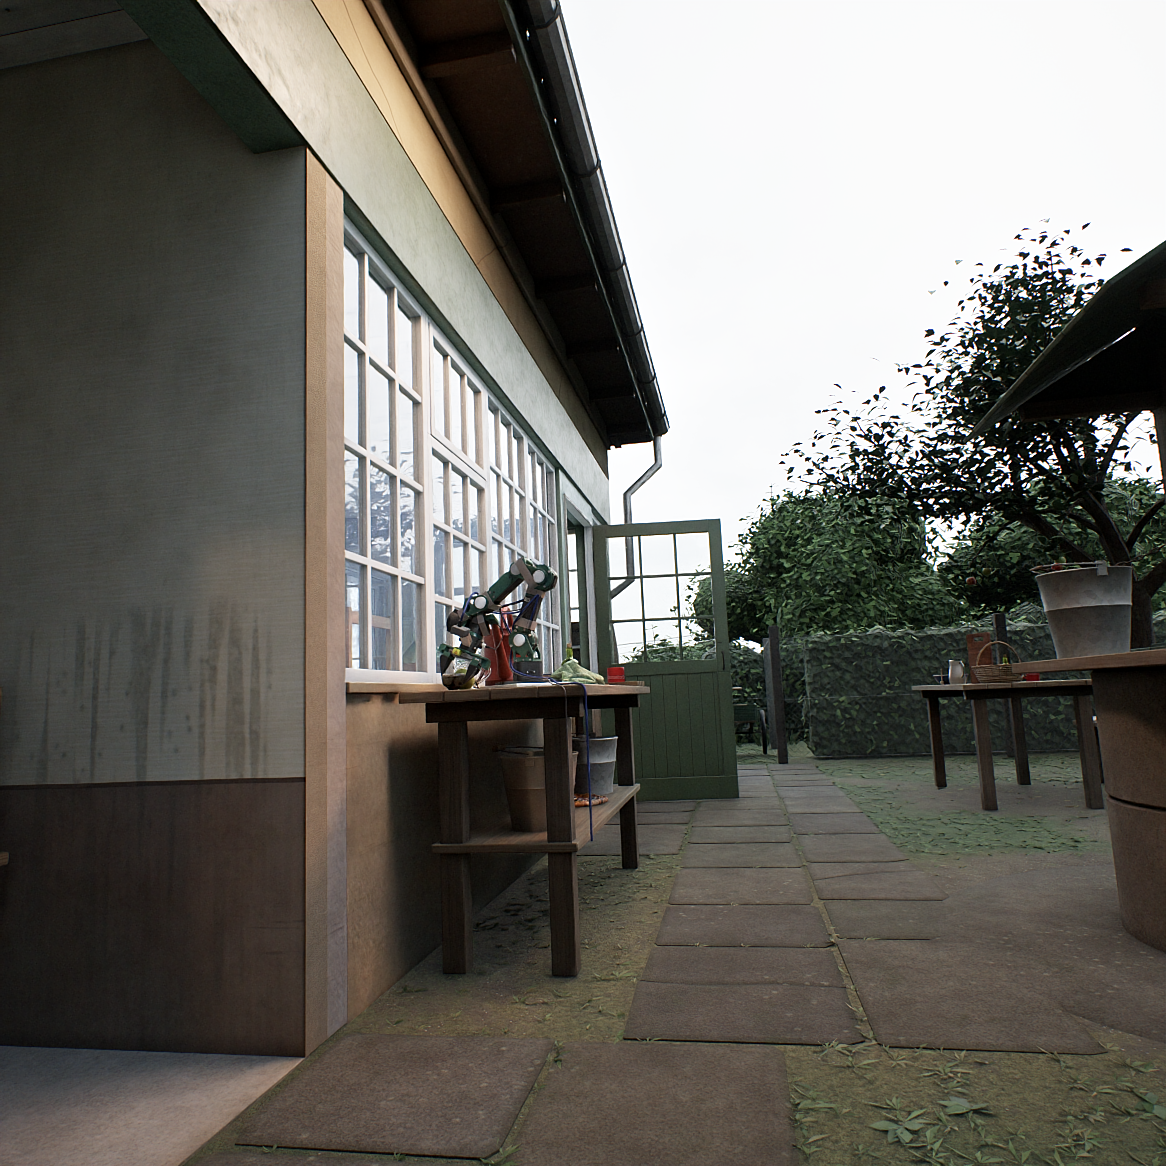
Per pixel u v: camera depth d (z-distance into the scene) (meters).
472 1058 1.785
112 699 2.031
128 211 2.203
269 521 2.011
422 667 2.835
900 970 2.215
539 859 3.986
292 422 2.033
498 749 2.617
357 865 2.135
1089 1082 1.569
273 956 1.873
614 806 3.047
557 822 2.345
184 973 1.908
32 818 2.031
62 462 2.144
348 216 2.441
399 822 2.411
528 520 4.409
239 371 2.079
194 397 2.094
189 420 2.088
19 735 2.067
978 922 2.626
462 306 3.329
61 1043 1.943
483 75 3.050
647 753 5.907
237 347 2.089
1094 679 2.581
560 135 3.559
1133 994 1.982
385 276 2.712
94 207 2.225
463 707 2.443
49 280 2.223
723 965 2.325
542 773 2.545
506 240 3.988
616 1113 1.529
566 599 5.135
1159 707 2.264
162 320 2.140
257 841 1.915
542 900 3.170
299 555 1.985
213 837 1.936
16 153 2.298
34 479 2.153
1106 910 2.696
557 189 3.671
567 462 5.350
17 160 2.294
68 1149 1.484
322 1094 1.651
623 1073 1.689
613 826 4.870
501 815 2.938
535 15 2.829
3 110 2.326
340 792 2.071
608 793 3.457
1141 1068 1.615
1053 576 2.670
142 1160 1.436
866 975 2.187
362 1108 1.586
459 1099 1.603
